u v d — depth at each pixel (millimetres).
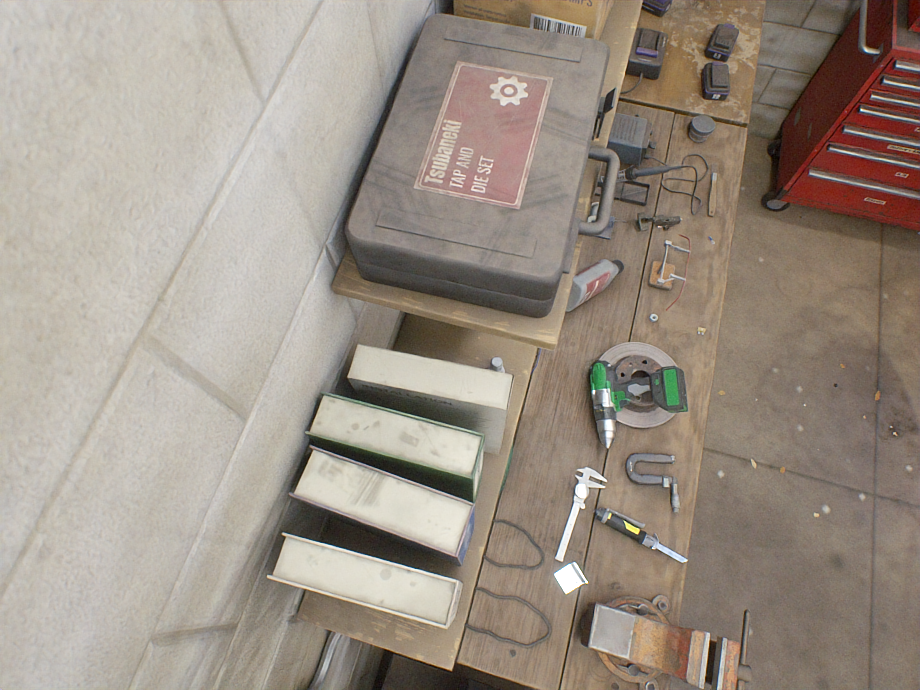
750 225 2796
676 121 1923
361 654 1642
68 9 279
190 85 374
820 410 2448
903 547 2239
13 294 290
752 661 2102
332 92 573
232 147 435
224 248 462
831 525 2274
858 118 2180
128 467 415
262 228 511
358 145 671
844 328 2587
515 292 625
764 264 2714
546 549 1426
